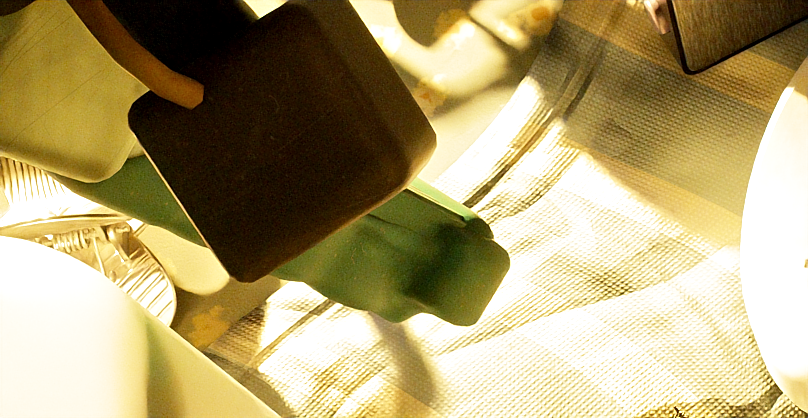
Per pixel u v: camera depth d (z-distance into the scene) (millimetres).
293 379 561
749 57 570
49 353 400
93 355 398
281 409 558
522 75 587
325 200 254
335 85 252
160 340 403
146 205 345
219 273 583
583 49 582
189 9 268
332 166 253
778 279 510
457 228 396
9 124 299
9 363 402
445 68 594
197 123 255
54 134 306
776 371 504
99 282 409
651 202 558
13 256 414
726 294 542
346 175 253
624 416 534
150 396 394
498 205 569
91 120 309
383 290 394
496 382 547
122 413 391
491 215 568
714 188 556
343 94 252
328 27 256
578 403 539
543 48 585
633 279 550
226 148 255
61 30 298
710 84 569
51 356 400
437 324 558
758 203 522
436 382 551
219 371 437
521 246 562
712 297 543
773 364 502
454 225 397
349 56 257
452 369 551
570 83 579
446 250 394
